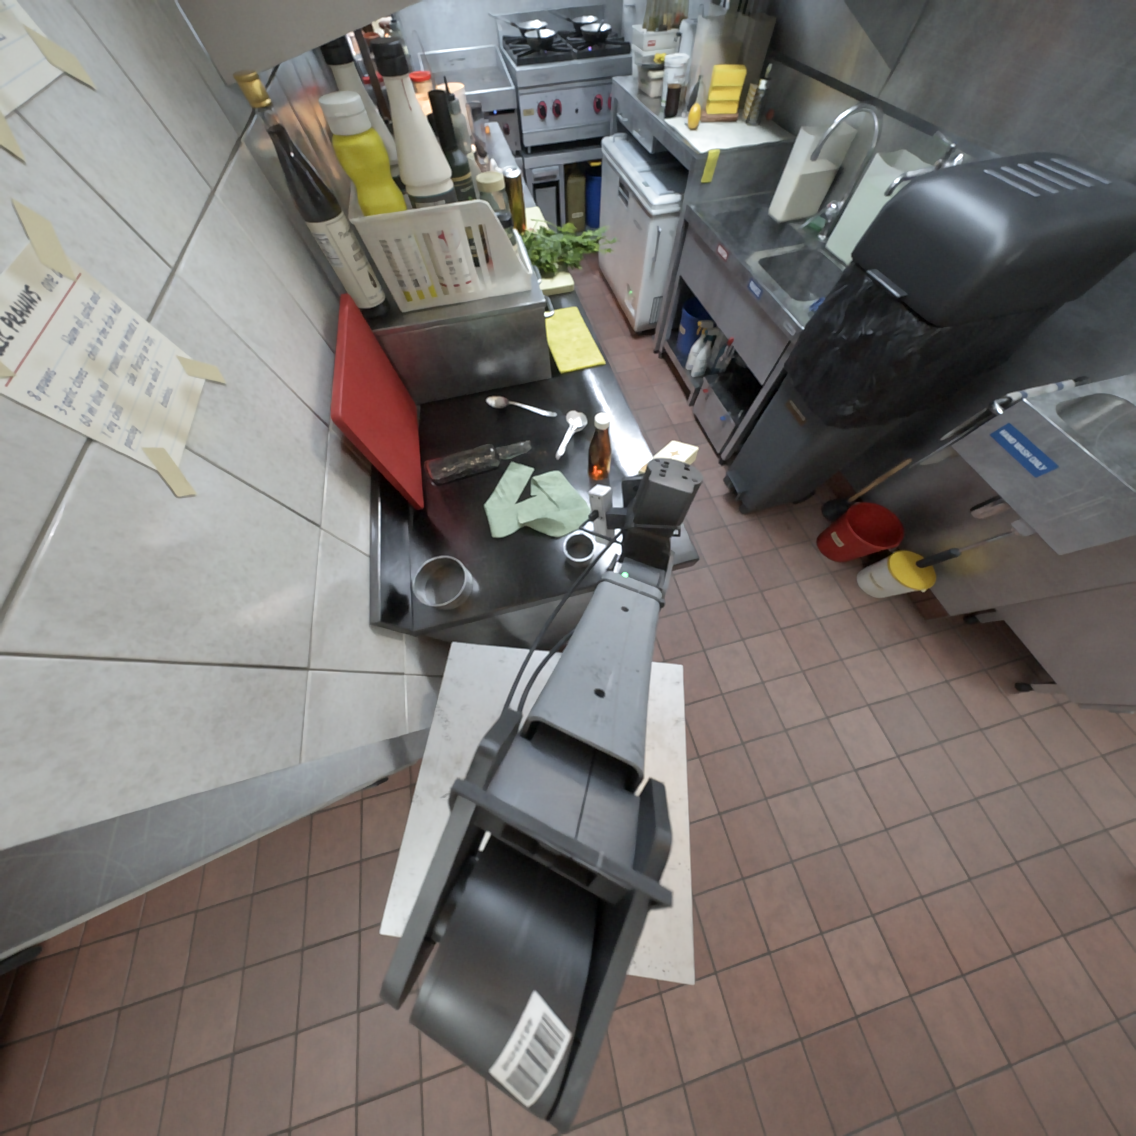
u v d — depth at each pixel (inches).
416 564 24.23
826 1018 38.08
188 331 12.02
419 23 81.66
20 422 7.40
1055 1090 35.49
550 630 36.08
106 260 9.92
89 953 42.01
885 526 57.20
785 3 54.87
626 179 72.58
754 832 45.38
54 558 7.40
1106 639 41.61
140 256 10.96
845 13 47.55
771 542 64.08
